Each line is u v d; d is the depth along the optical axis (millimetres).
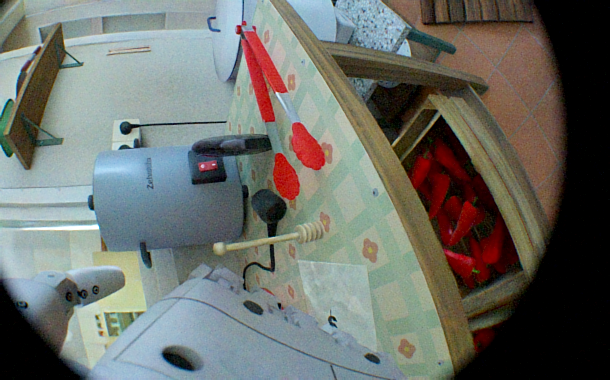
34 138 621
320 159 251
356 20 795
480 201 540
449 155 559
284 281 367
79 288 65
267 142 338
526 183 426
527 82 516
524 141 550
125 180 408
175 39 1136
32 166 588
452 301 133
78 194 603
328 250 260
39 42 1503
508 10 497
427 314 137
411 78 516
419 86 978
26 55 840
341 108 233
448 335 115
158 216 416
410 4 938
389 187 186
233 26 679
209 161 462
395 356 155
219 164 463
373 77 481
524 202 402
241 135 359
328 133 253
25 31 1429
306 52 278
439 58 861
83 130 726
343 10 847
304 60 280
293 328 60
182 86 957
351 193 225
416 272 153
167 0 1760
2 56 778
